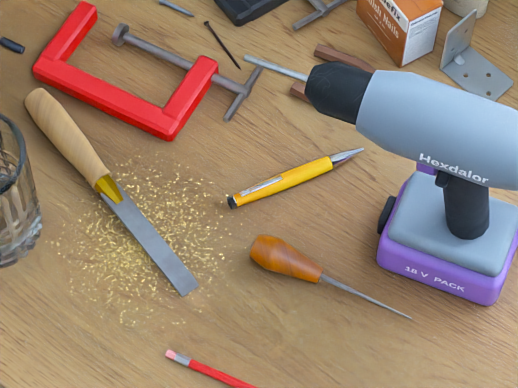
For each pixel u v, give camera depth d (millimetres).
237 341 1123
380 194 1192
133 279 1148
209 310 1136
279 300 1141
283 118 1229
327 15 1286
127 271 1152
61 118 1195
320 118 1230
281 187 1182
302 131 1223
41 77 1233
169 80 1247
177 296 1142
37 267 1152
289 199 1188
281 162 1207
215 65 1231
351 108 998
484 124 970
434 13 1207
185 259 1158
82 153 1182
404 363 1115
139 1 1290
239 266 1156
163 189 1191
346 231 1174
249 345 1121
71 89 1221
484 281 1103
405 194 1119
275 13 1286
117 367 1109
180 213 1180
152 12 1284
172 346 1119
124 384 1102
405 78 990
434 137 976
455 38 1226
